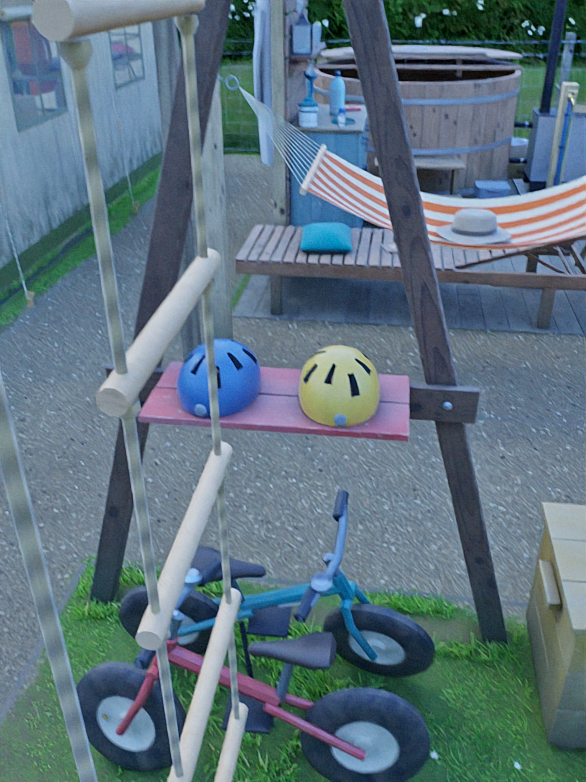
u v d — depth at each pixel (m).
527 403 3.268
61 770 1.787
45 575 0.512
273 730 1.877
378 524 2.563
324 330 3.936
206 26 1.401
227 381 1.545
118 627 2.173
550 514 1.936
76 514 2.624
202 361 1.576
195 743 0.994
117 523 2.081
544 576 1.828
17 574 2.366
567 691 1.706
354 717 1.637
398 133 1.450
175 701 1.683
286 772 1.775
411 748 1.652
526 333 3.888
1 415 0.443
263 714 1.682
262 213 5.809
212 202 3.284
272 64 4.077
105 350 3.747
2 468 0.462
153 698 1.674
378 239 4.241
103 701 1.730
